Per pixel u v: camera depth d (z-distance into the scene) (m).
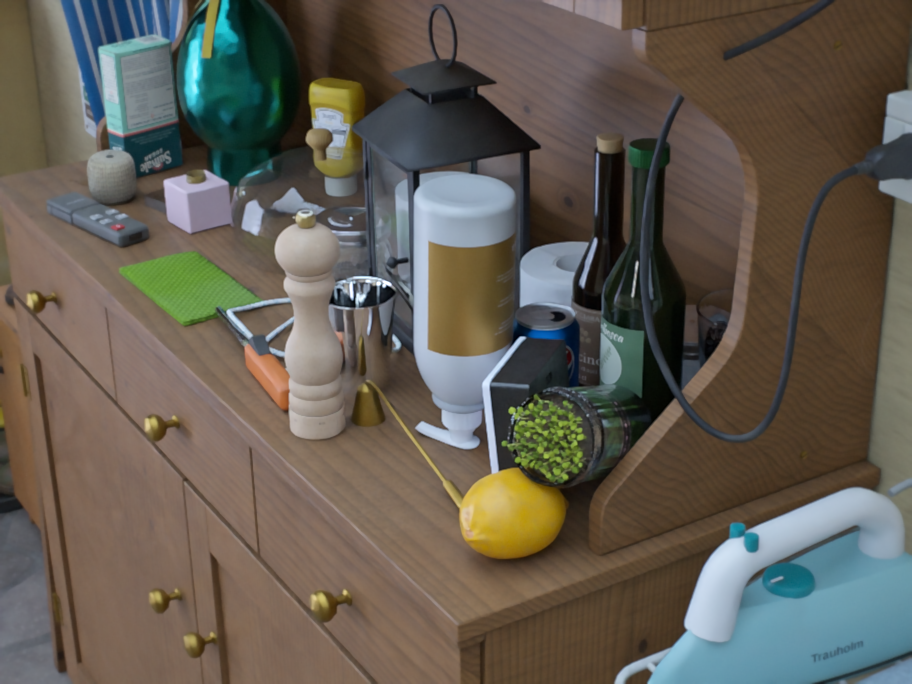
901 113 1.322
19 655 2.787
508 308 1.481
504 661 1.360
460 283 1.444
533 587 1.351
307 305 1.525
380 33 2.124
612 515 1.378
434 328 1.473
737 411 1.412
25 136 3.558
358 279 1.675
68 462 2.306
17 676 2.735
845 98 1.344
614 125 1.730
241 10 2.114
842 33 1.316
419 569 1.377
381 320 1.625
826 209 1.379
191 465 1.815
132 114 2.199
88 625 2.434
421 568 1.378
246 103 2.123
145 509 2.037
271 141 2.184
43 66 3.466
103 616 2.344
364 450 1.559
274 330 1.800
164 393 1.836
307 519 1.555
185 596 1.952
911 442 1.479
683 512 1.422
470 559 1.389
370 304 1.682
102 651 2.398
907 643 1.342
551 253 1.719
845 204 1.389
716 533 1.427
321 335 1.542
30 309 2.116
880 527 1.335
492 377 1.420
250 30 2.110
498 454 1.434
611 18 1.211
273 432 1.593
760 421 1.432
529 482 1.366
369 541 1.419
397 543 1.413
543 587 1.350
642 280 1.374
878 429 1.513
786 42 1.288
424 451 1.505
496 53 1.895
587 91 1.757
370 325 1.620
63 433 2.292
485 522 1.347
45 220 2.105
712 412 1.396
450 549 1.404
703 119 1.601
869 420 1.508
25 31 3.475
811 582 1.309
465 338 1.469
